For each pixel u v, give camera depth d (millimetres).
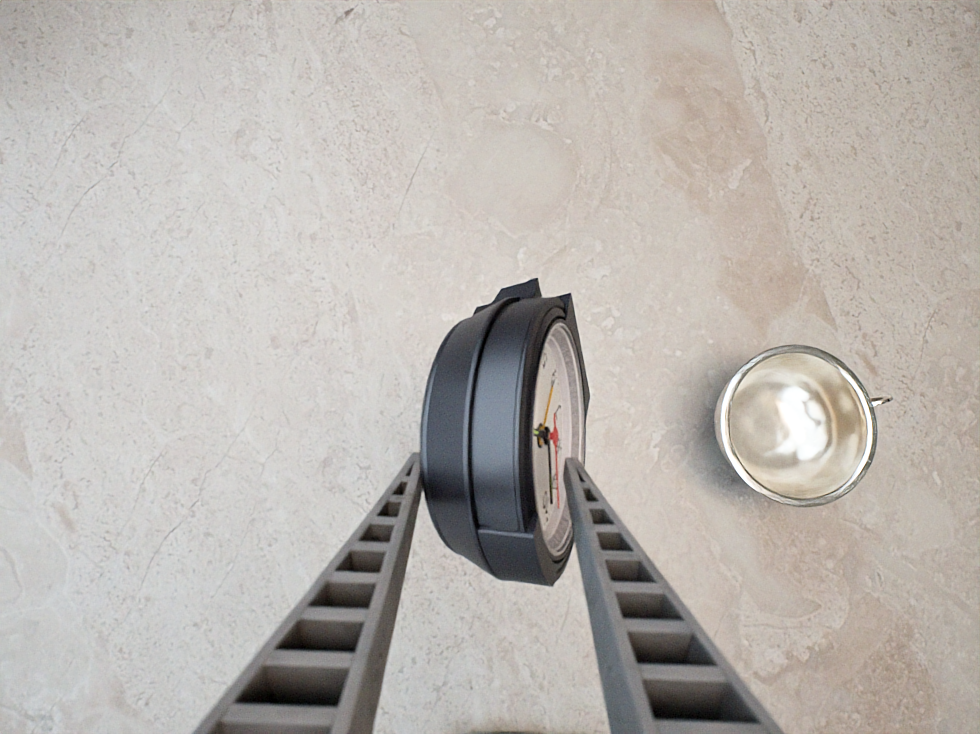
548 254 330
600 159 339
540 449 164
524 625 303
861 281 342
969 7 372
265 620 294
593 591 105
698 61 352
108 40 326
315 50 334
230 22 333
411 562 303
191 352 308
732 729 72
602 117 343
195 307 311
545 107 341
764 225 342
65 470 295
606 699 91
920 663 316
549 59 345
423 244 325
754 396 317
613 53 349
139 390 303
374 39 338
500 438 121
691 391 326
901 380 336
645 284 332
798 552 319
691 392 326
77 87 321
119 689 285
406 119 333
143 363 305
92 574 290
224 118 325
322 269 319
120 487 296
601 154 340
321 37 336
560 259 330
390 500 125
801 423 315
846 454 291
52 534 291
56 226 311
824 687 311
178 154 321
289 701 84
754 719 75
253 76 330
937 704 314
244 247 317
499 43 344
